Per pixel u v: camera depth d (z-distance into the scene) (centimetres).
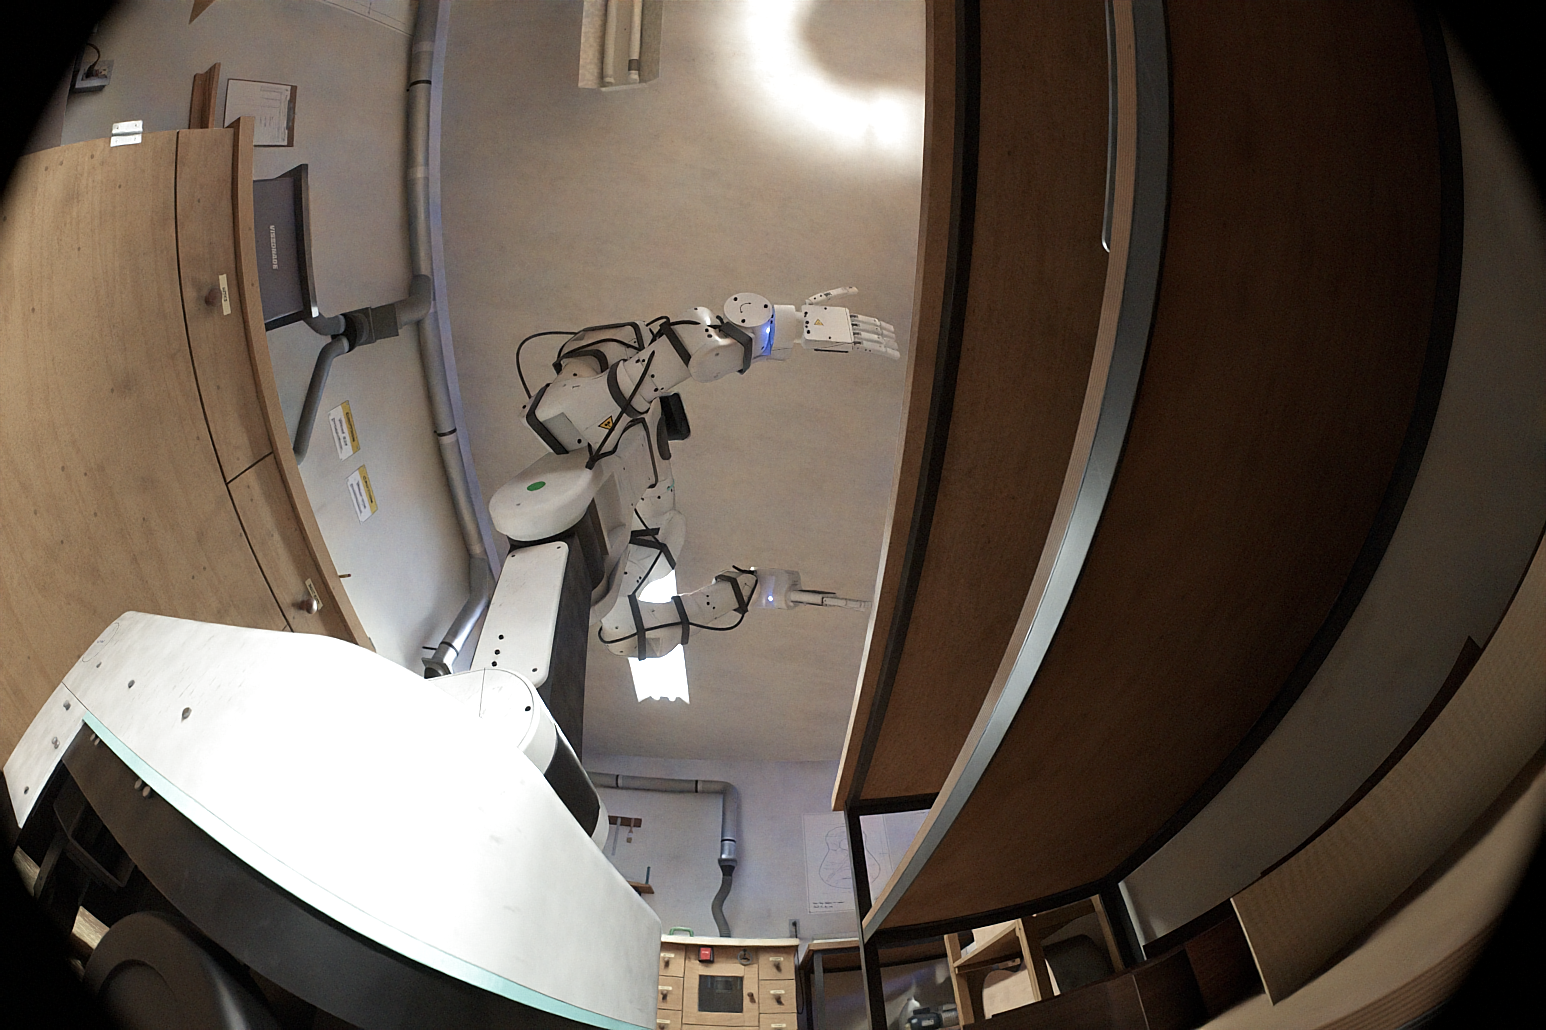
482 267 194.1
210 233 35.7
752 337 74.3
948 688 92.2
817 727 351.4
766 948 201.1
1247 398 28.1
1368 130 13.1
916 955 221.7
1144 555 35.1
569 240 192.3
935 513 72.7
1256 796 53.7
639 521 117.4
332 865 11.8
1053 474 69.9
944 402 64.1
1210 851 60.4
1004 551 76.5
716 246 197.9
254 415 55.0
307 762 14.3
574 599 61.6
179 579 38.7
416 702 20.6
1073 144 46.2
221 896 7.1
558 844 24.9
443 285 194.2
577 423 74.6
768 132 173.2
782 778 358.9
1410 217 15.8
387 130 123.2
